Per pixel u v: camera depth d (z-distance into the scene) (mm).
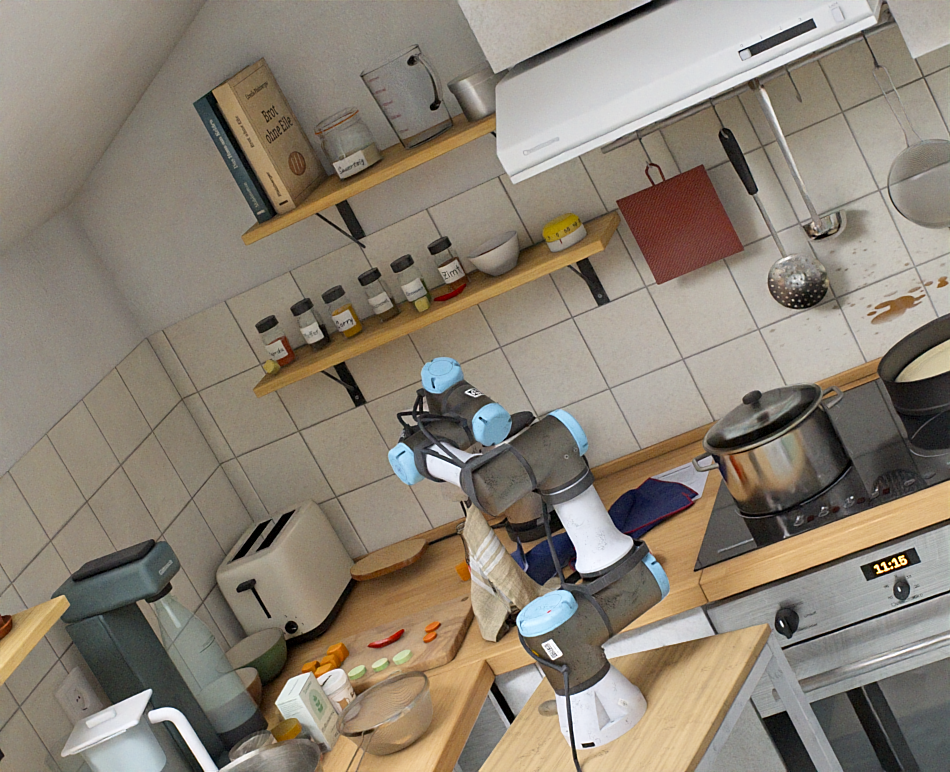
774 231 3353
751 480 3107
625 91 2907
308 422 3800
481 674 3141
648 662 2977
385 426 3762
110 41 3052
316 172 3541
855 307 3442
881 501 2955
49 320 3553
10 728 3042
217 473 3861
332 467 3826
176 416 3804
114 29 3016
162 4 3202
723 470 3146
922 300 3407
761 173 3390
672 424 3615
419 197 3570
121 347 3732
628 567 2815
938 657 3000
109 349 3693
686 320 3530
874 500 2971
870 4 2781
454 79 3330
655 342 3561
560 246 3398
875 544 2997
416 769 2915
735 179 3406
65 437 3457
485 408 2954
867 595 2989
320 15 3481
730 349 3530
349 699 3209
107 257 3775
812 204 3305
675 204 3374
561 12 3042
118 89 3380
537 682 3196
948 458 2973
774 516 3106
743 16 2862
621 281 3531
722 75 2855
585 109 2933
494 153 3502
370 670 3316
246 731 3166
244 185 3438
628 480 3596
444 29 3435
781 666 2896
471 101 3285
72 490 3419
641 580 2829
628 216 3404
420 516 3820
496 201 3530
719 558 3064
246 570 3615
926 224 3261
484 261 3437
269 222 3419
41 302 3551
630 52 2957
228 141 3413
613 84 2933
